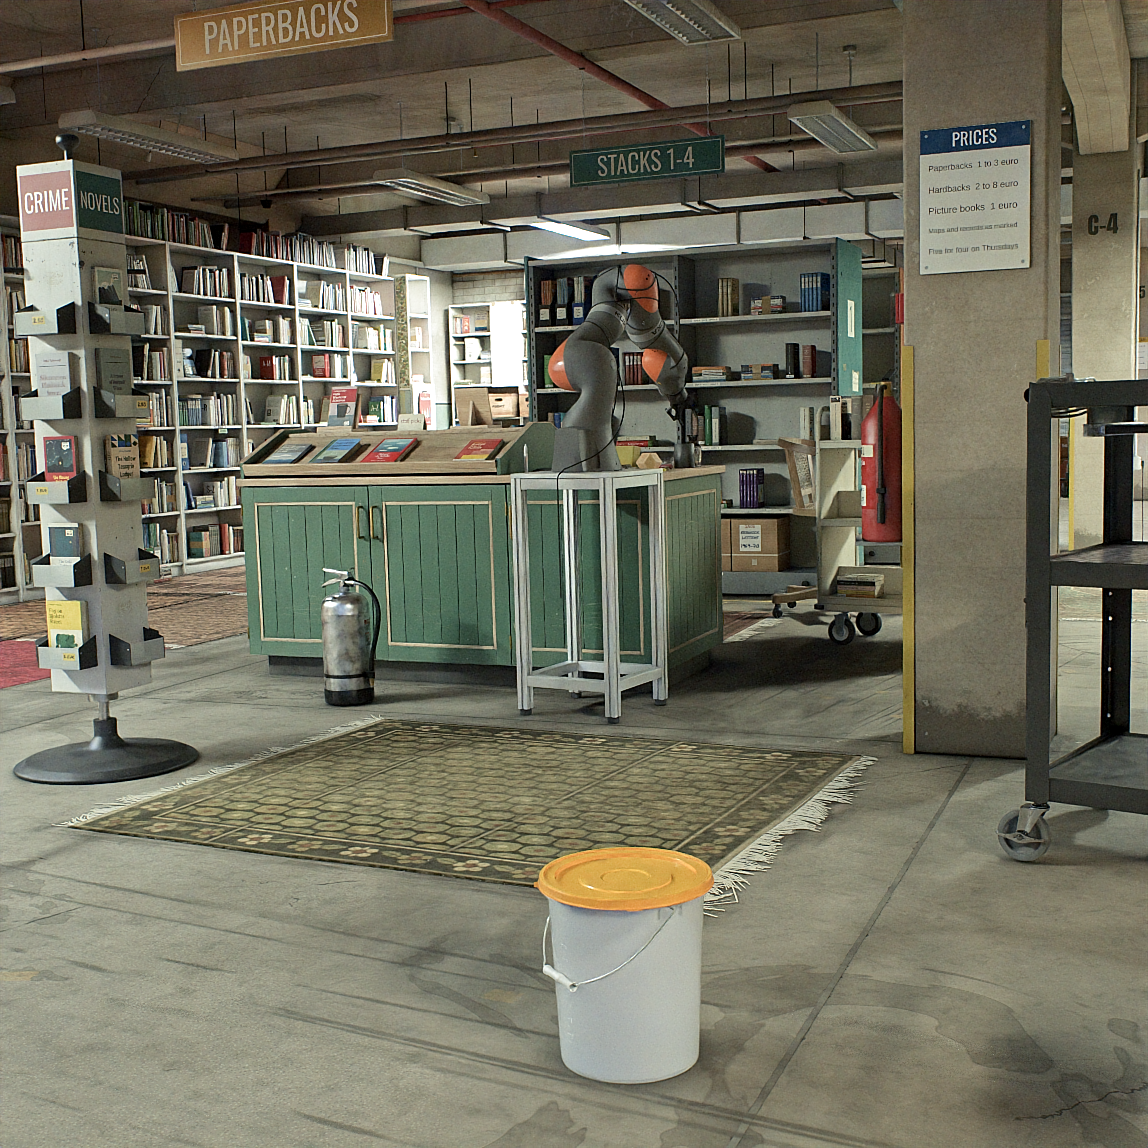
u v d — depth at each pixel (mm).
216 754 4590
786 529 8371
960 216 4100
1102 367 9966
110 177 4322
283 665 6051
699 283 8512
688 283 8409
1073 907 2951
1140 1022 2389
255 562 5960
